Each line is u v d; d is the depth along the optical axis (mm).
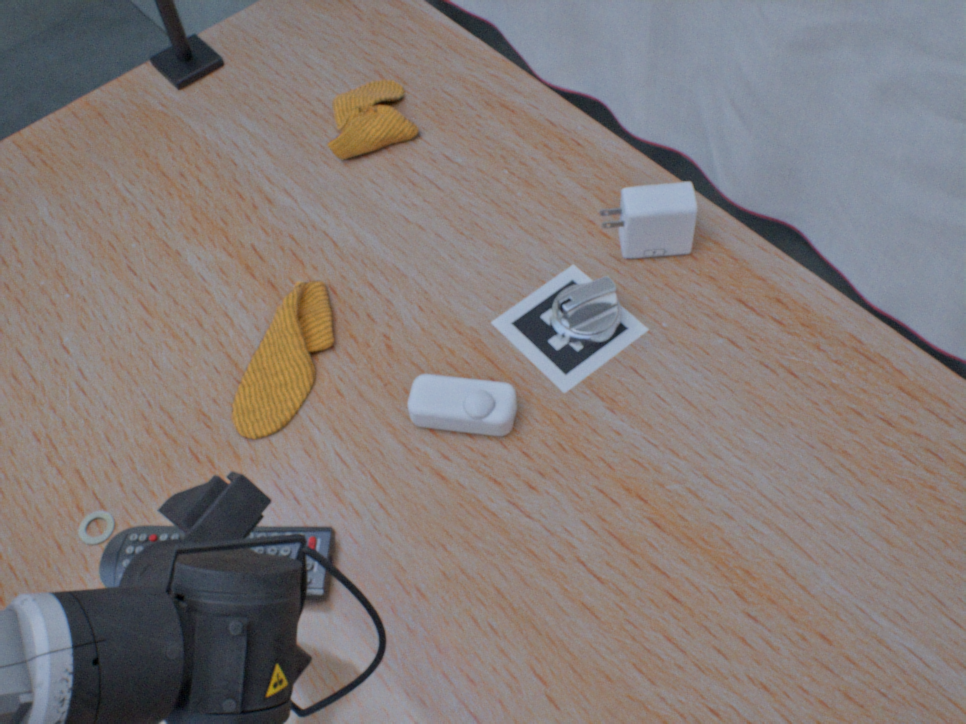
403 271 917
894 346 838
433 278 910
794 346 844
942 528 743
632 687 691
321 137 1026
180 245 952
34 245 964
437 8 1296
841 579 725
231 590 432
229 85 1082
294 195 981
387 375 852
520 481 787
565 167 980
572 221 940
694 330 859
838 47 753
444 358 859
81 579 762
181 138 1038
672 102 937
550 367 846
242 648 427
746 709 678
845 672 688
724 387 825
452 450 806
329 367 861
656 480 780
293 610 452
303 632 727
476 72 1069
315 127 1035
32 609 386
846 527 748
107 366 876
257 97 1068
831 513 755
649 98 947
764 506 762
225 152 1022
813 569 731
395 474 797
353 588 492
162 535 758
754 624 711
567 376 840
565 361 849
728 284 886
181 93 1079
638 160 980
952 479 765
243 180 997
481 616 726
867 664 690
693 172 1066
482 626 722
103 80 2298
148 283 928
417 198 969
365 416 830
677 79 913
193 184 999
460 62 1080
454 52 1091
